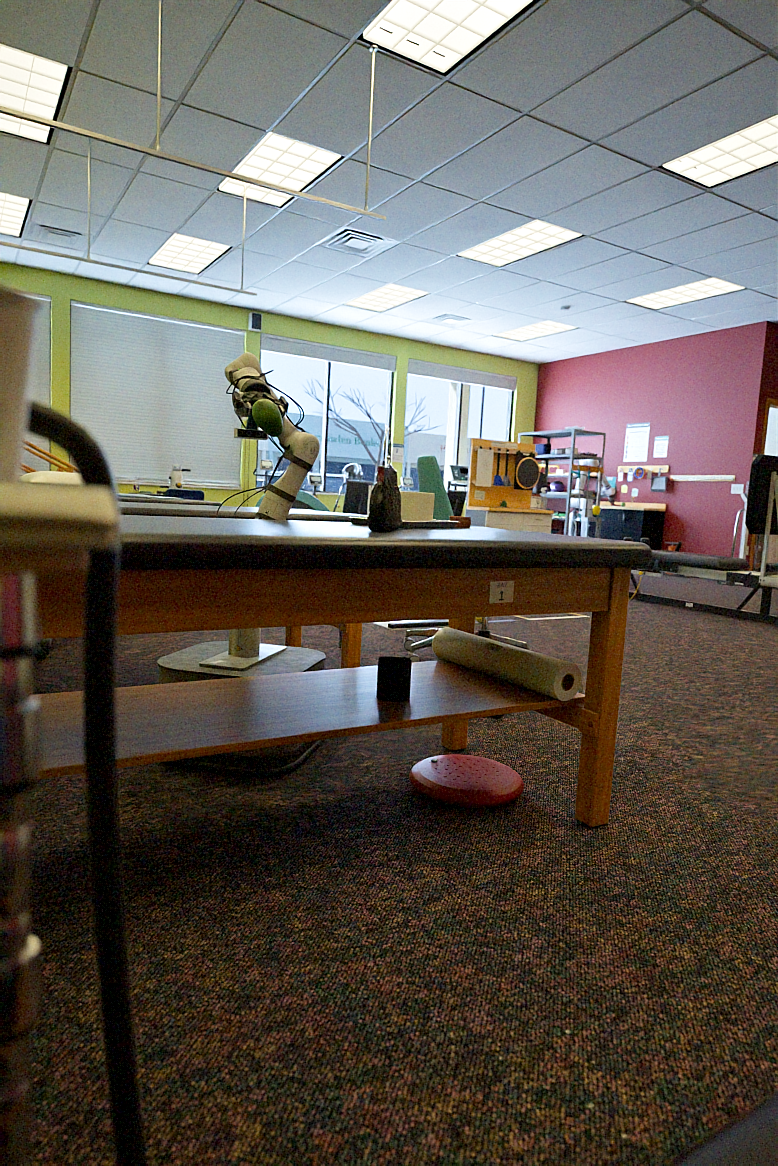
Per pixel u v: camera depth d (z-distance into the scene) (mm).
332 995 1219
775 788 2264
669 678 3699
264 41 3949
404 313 9558
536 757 2429
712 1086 1068
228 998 1198
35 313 366
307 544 1350
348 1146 937
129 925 1382
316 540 1365
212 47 4037
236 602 1332
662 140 4772
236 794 2005
